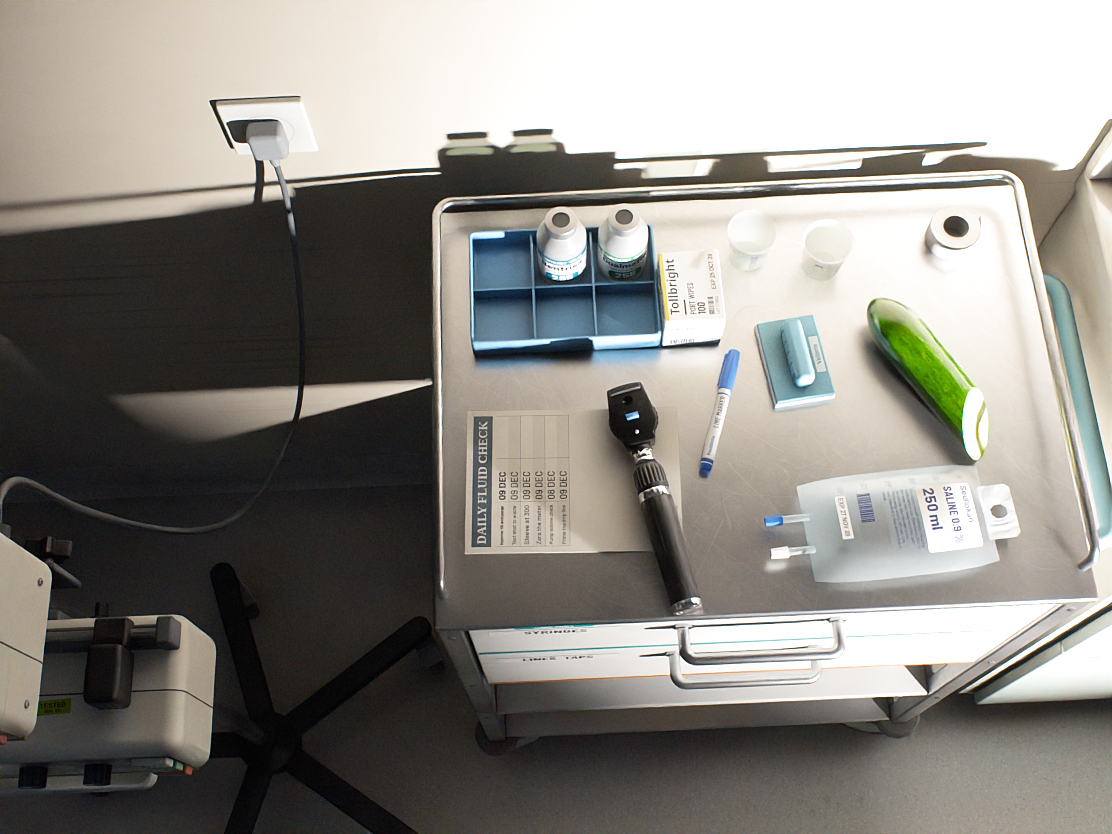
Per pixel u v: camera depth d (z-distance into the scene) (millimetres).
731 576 1220
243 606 2037
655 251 1356
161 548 2202
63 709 1045
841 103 1282
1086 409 1352
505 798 2032
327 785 1925
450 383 1303
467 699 2092
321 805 2034
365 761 2059
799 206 1373
